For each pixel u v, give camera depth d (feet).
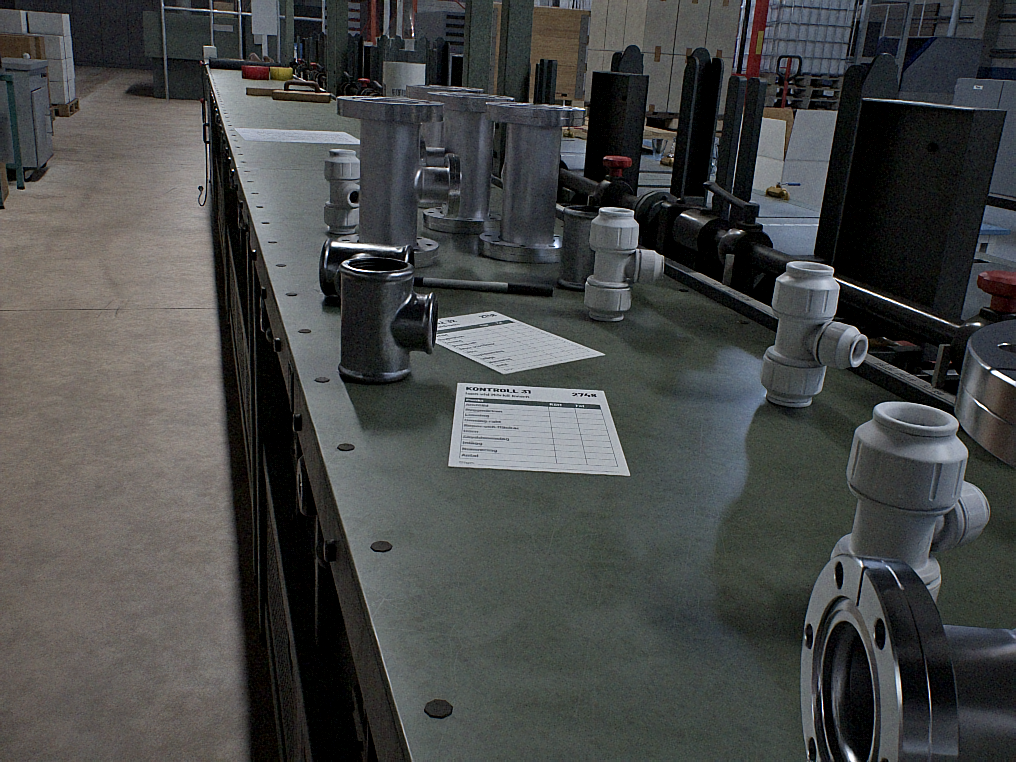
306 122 8.906
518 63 5.509
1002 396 0.692
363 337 2.228
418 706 1.177
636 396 2.299
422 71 6.806
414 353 2.509
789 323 2.245
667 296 3.289
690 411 2.224
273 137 7.434
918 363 3.583
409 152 3.401
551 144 3.625
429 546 1.550
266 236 3.828
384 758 1.241
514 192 3.676
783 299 2.224
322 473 1.836
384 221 3.443
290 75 16.365
